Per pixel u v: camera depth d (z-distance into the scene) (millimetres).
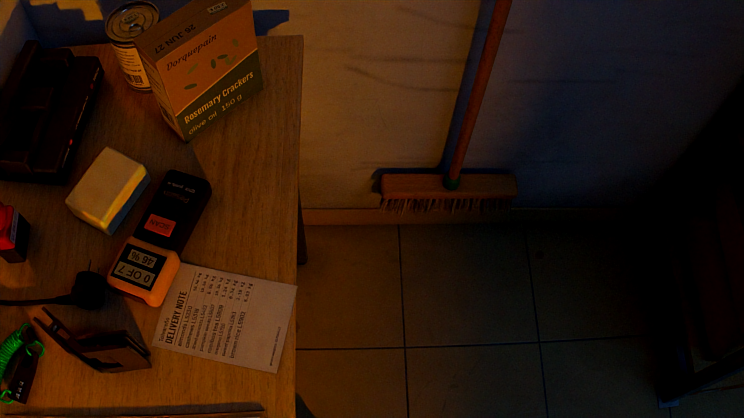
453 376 1438
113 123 797
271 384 661
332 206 1517
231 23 689
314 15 941
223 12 677
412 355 1455
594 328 1509
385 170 1375
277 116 815
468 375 1441
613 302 1542
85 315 678
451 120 1213
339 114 1181
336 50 1017
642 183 1469
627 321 1521
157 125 799
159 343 671
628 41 1007
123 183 713
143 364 640
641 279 1576
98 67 803
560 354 1475
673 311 1429
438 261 1565
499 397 1421
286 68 852
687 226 1458
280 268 721
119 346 578
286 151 792
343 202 1501
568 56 1045
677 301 1553
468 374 1442
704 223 1394
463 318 1503
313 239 1571
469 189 1340
